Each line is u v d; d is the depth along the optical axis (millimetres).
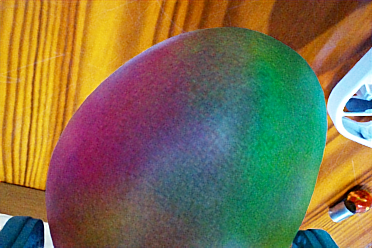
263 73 110
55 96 264
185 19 227
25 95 262
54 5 219
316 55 247
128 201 100
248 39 119
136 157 101
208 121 101
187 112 101
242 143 101
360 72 229
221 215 100
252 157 102
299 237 133
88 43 236
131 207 100
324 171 328
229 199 100
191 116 101
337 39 239
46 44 236
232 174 100
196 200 98
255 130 103
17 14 222
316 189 345
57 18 224
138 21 227
